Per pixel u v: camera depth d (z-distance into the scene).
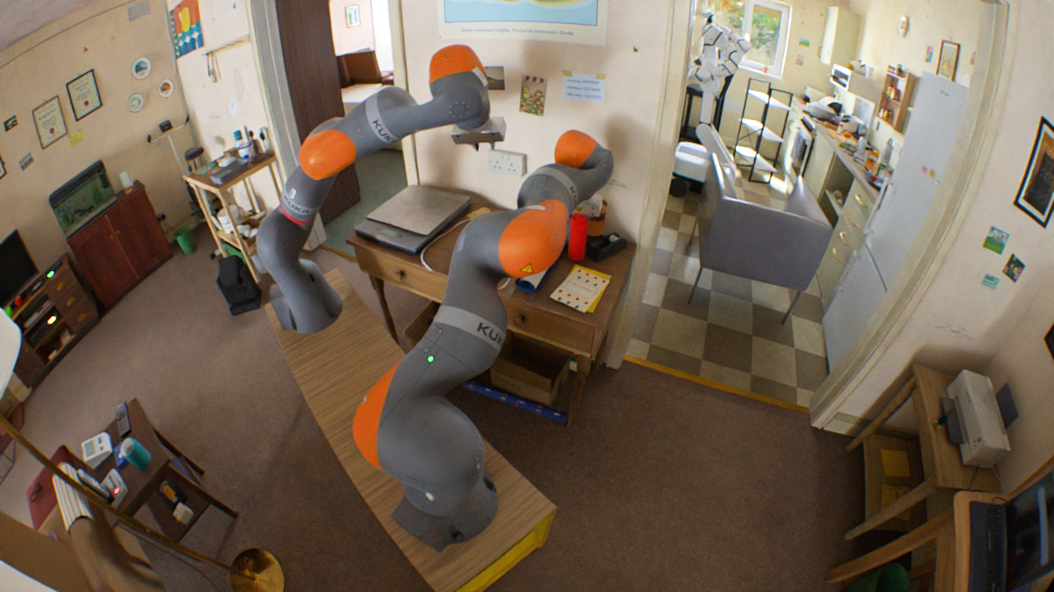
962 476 0.497
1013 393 0.483
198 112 2.515
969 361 0.787
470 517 0.736
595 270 1.270
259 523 1.123
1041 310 0.402
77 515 0.460
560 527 1.227
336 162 0.854
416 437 0.550
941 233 0.738
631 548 1.132
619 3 0.949
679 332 1.997
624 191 1.315
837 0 2.582
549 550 1.153
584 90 1.169
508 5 1.097
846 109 2.883
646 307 2.161
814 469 1.239
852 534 0.885
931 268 0.791
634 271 1.464
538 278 1.182
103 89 1.698
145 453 0.763
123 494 0.632
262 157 2.118
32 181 1.255
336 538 1.141
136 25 1.742
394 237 1.379
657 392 1.703
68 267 1.563
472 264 0.747
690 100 4.180
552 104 1.250
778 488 1.216
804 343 1.848
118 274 2.075
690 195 3.251
